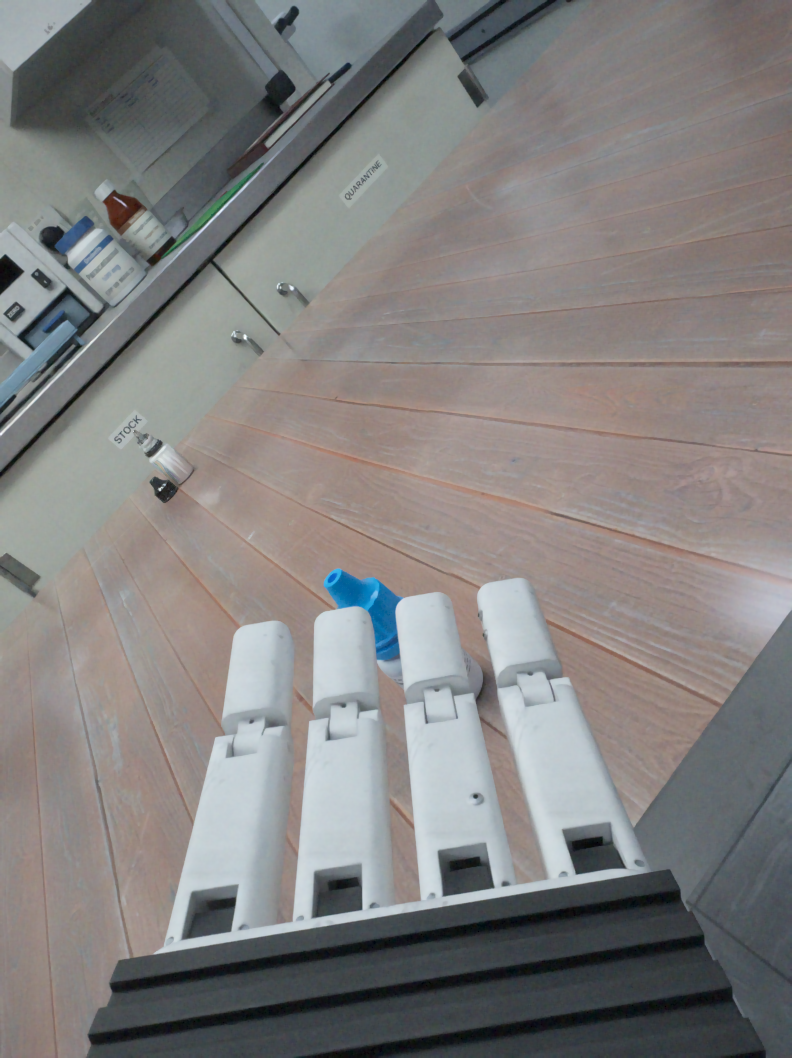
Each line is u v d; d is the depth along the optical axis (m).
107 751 0.435
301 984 0.087
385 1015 0.081
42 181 1.311
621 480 0.293
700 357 0.312
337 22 2.856
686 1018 0.077
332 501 0.460
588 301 0.412
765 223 0.347
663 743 0.207
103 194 1.098
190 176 1.402
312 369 0.683
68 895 0.358
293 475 0.535
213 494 0.630
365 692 0.156
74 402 0.937
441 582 0.327
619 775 0.209
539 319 0.438
